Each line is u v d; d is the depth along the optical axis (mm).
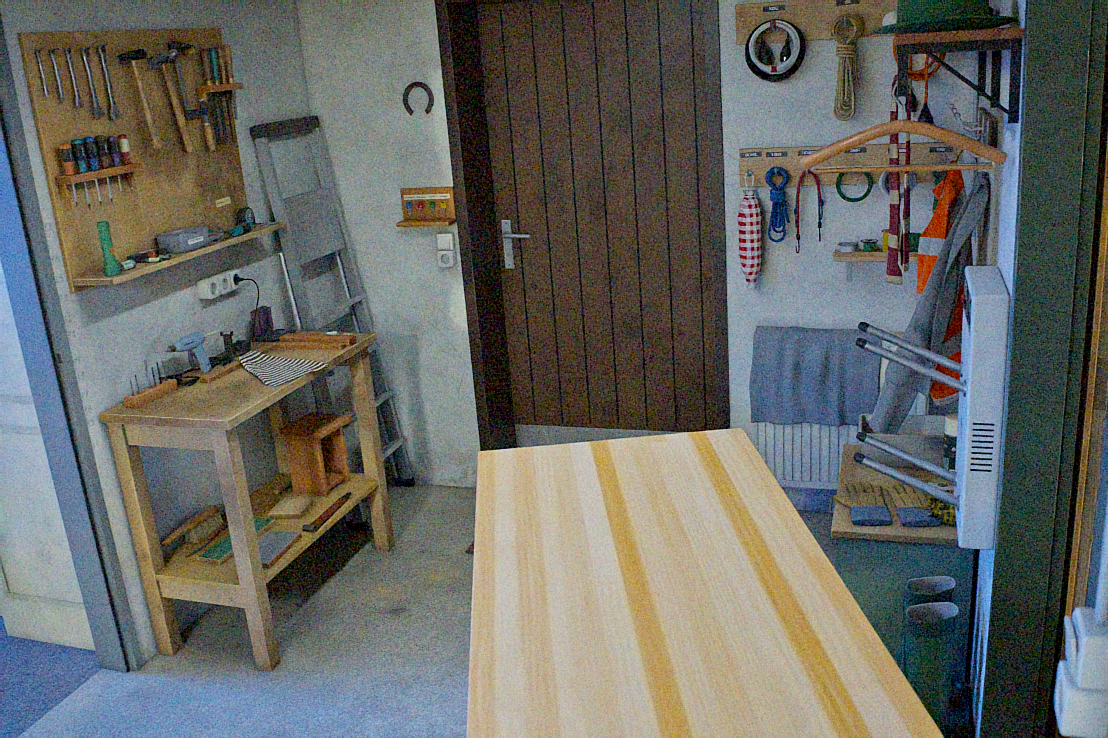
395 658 3149
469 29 3934
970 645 2836
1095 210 2024
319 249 3937
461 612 3386
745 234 3551
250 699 2989
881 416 2970
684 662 1459
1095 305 1974
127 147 2997
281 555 3214
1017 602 2173
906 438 3082
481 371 4166
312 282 4111
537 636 1555
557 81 3989
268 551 3218
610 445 2279
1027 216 1929
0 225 2759
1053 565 2138
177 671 3158
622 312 4204
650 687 1408
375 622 3364
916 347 2430
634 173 4005
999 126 2435
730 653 1471
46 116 2755
